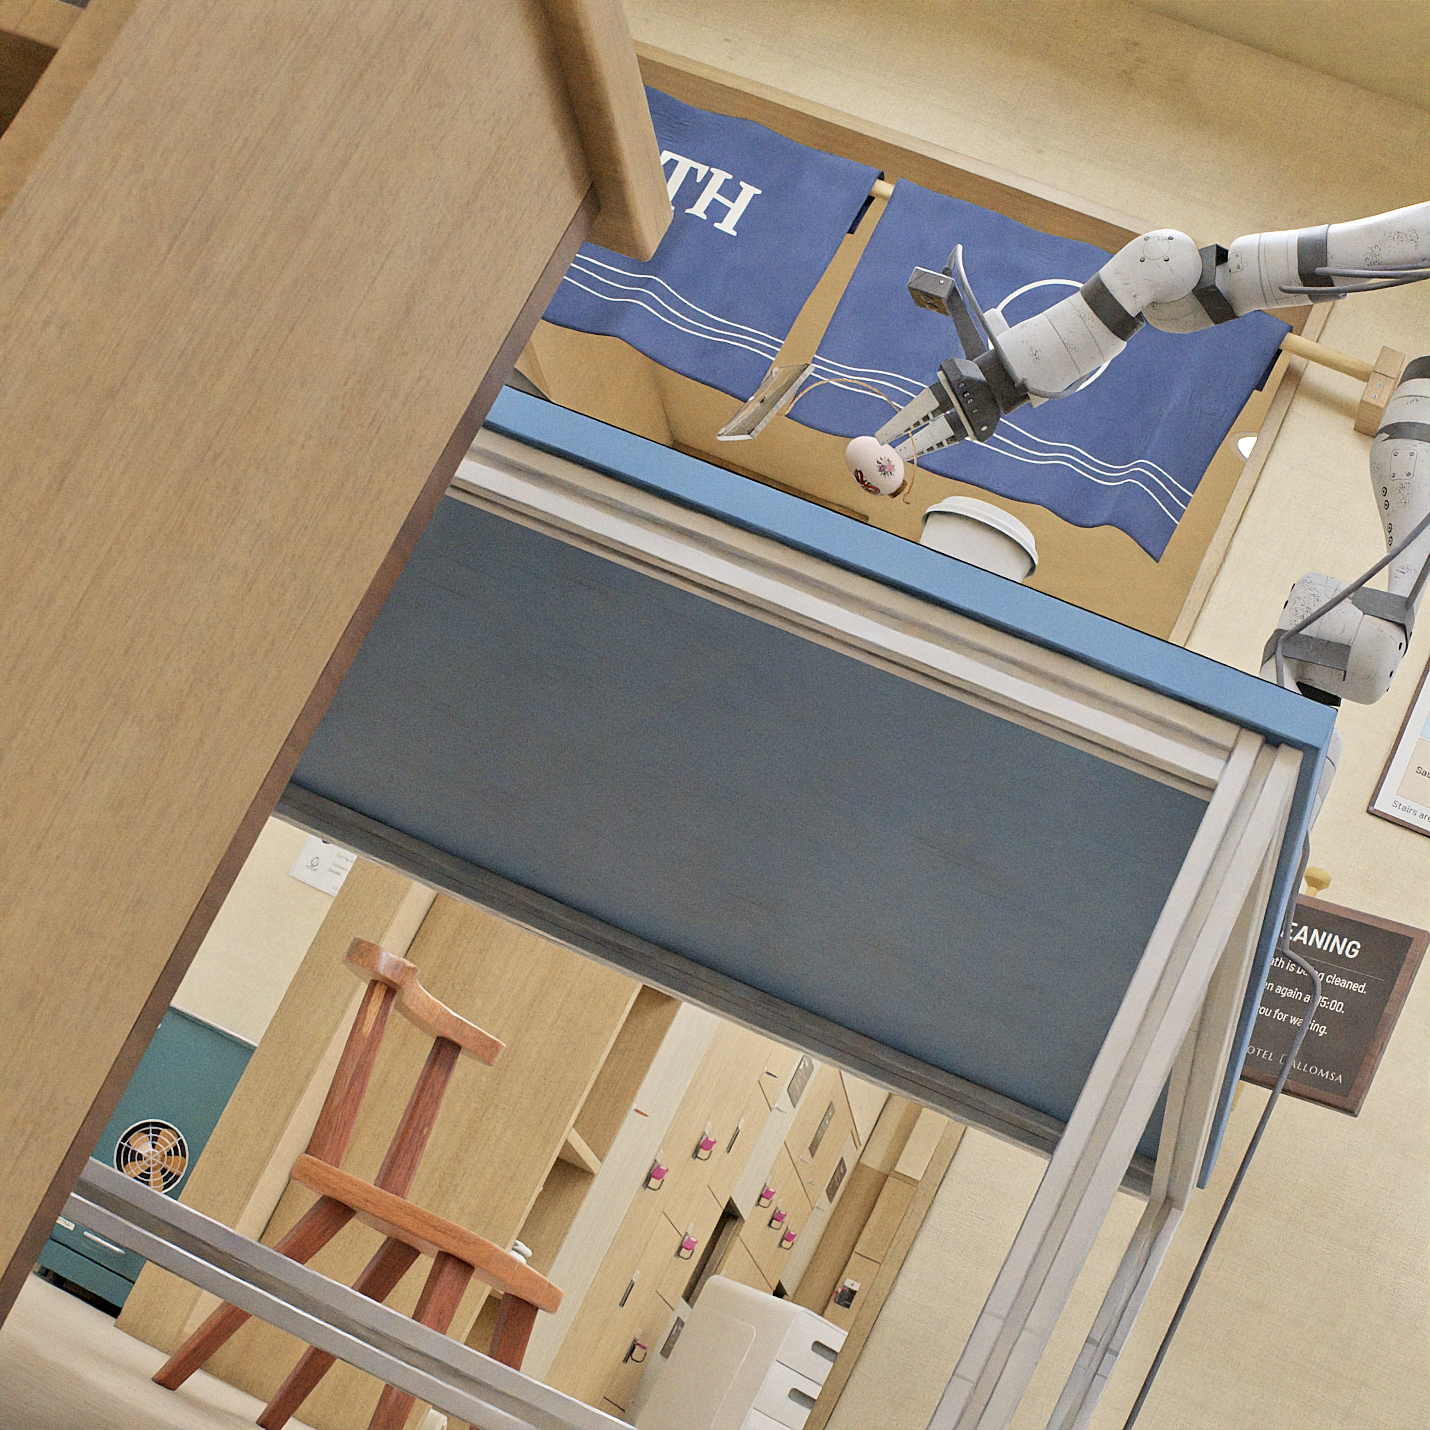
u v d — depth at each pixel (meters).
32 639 1.026
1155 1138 2.856
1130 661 1.664
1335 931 3.252
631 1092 6.527
